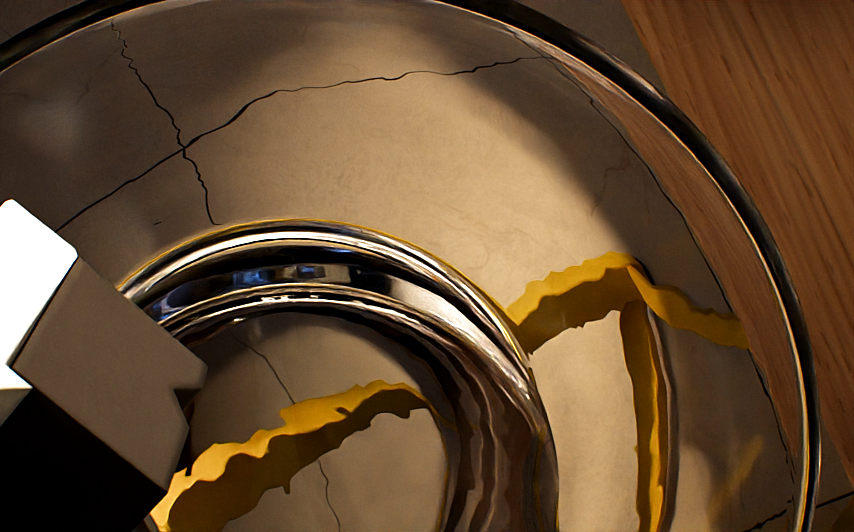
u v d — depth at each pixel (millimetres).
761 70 412
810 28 401
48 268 70
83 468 62
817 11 399
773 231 421
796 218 416
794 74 407
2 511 63
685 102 428
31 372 61
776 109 412
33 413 61
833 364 418
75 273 71
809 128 408
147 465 63
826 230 411
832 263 412
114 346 69
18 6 1775
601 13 1343
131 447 63
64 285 70
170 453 65
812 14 400
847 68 397
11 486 63
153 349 72
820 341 419
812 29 401
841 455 423
